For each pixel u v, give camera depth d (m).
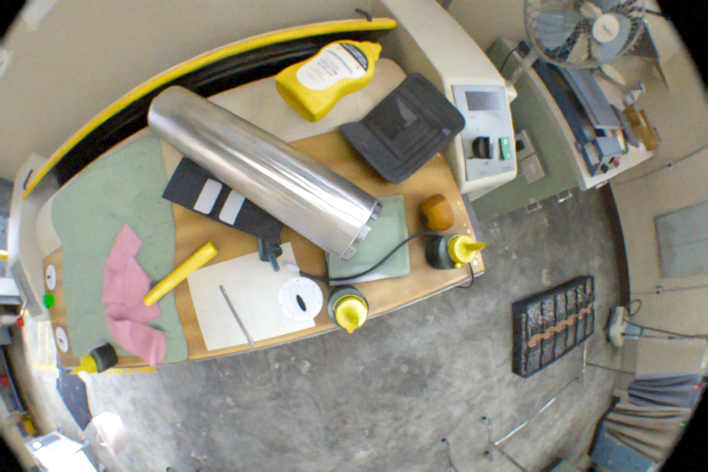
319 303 0.328
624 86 0.708
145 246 0.327
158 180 0.334
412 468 1.085
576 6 0.155
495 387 1.205
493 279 1.311
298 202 0.248
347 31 0.332
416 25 0.325
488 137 0.317
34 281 0.245
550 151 0.581
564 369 1.243
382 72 0.360
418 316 1.251
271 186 0.247
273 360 1.166
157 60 0.377
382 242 0.339
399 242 0.342
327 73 0.299
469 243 0.274
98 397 0.957
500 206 0.935
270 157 0.246
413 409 1.163
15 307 0.862
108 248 0.319
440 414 1.163
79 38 0.157
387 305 0.341
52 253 0.298
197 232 0.338
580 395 1.207
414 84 0.330
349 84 0.315
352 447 1.102
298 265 0.342
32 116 0.190
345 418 1.135
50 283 0.282
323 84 0.299
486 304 1.285
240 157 0.244
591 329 1.169
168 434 1.002
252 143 0.246
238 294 0.329
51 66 0.144
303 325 0.329
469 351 1.235
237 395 1.114
